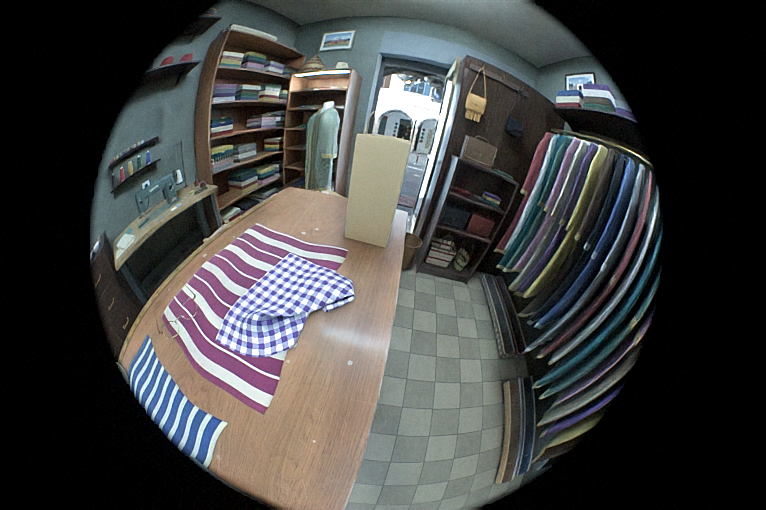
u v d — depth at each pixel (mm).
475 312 1435
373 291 396
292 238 494
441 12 656
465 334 1234
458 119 1175
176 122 571
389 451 488
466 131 1215
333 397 199
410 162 7748
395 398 797
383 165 409
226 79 824
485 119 1105
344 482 68
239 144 1476
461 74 975
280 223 547
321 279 368
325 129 1316
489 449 381
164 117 399
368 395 211
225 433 74
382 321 335
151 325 127
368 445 517
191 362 142
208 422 70
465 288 1685
